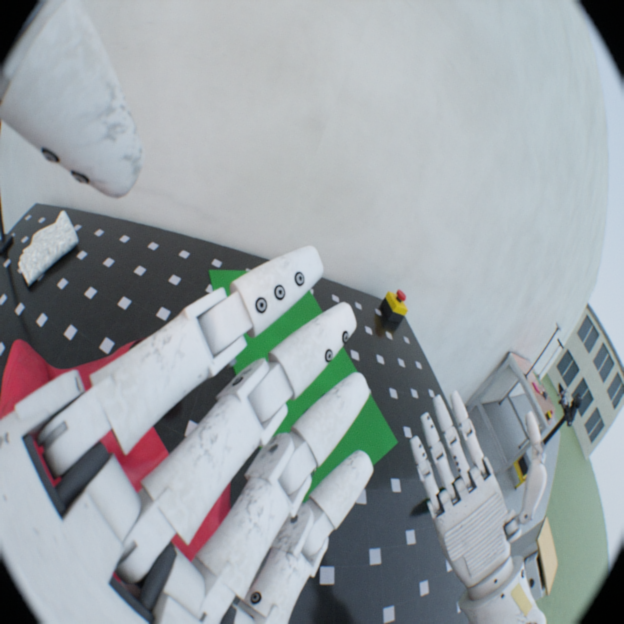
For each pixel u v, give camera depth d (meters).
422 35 0.414
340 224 0.744
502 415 2.628
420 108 0.555
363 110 0.550
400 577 0.246
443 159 0.661
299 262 0.069
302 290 0.070
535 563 0.458
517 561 0.093
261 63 0.436
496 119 0.567
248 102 0.488
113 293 0.344
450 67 0.469
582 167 0.671
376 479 0.363
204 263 0.531
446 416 0.210
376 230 0.782
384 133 0.595
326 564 0.239
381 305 0.812
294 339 0.070
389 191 0.707
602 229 1.289
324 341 0.073
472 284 1.061
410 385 0.589
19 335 0.155
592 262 1.703
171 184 0.549
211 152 0.536
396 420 0.481
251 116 0.511
